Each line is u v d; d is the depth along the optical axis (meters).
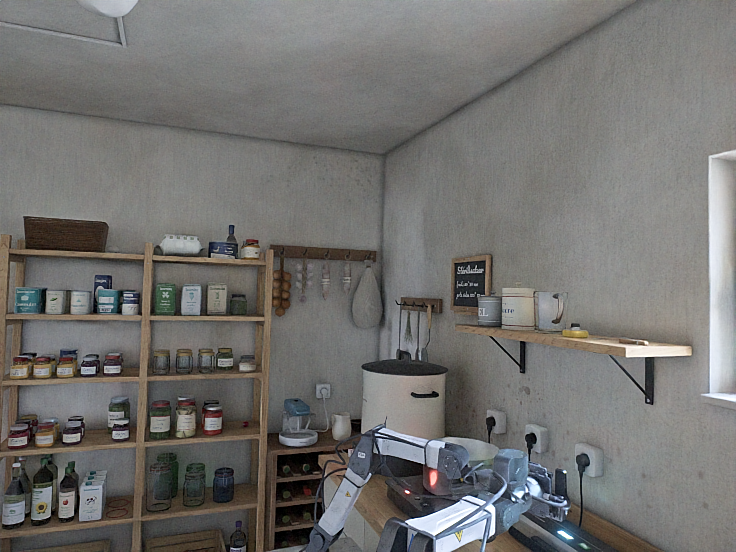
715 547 1.223
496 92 2.136
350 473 1.403
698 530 1.263
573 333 1.447
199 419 2.821
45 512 2.324
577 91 1.703
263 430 2.645
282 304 2.926
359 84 2.156
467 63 1.932
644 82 1.460
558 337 1.450
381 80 2.109
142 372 2.447
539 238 1.851
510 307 1.731
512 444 1.948
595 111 1.627
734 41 1.227
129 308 2.457
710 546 1.234
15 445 2.282
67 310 2.531
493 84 2.117
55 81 2.218
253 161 2.956
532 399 1.852
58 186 2.604
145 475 2.719
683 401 1.312
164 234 2.778
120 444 2.409
